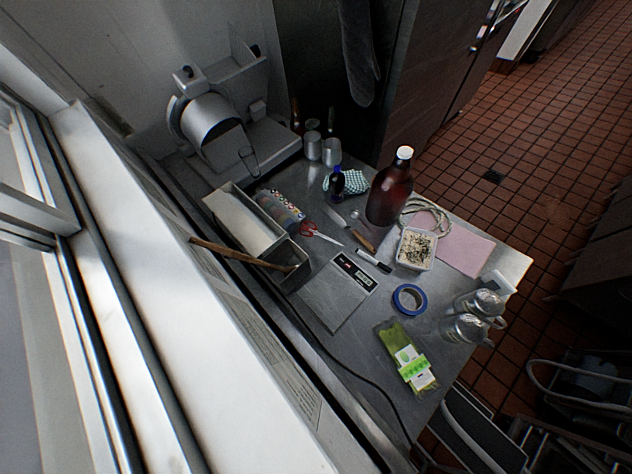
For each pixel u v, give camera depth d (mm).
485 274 585
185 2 796
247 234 612
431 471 1053
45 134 429
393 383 513
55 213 268
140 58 805
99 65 748
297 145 901
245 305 470
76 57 705
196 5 820
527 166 1912
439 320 570
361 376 526
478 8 848
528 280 1442
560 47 2805
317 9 821
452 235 684
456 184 1892
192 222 812
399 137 1115
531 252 1531
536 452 903
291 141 881
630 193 1360
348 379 525
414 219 727
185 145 872
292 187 859
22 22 608
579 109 2202
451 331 497
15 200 232
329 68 955
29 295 271
